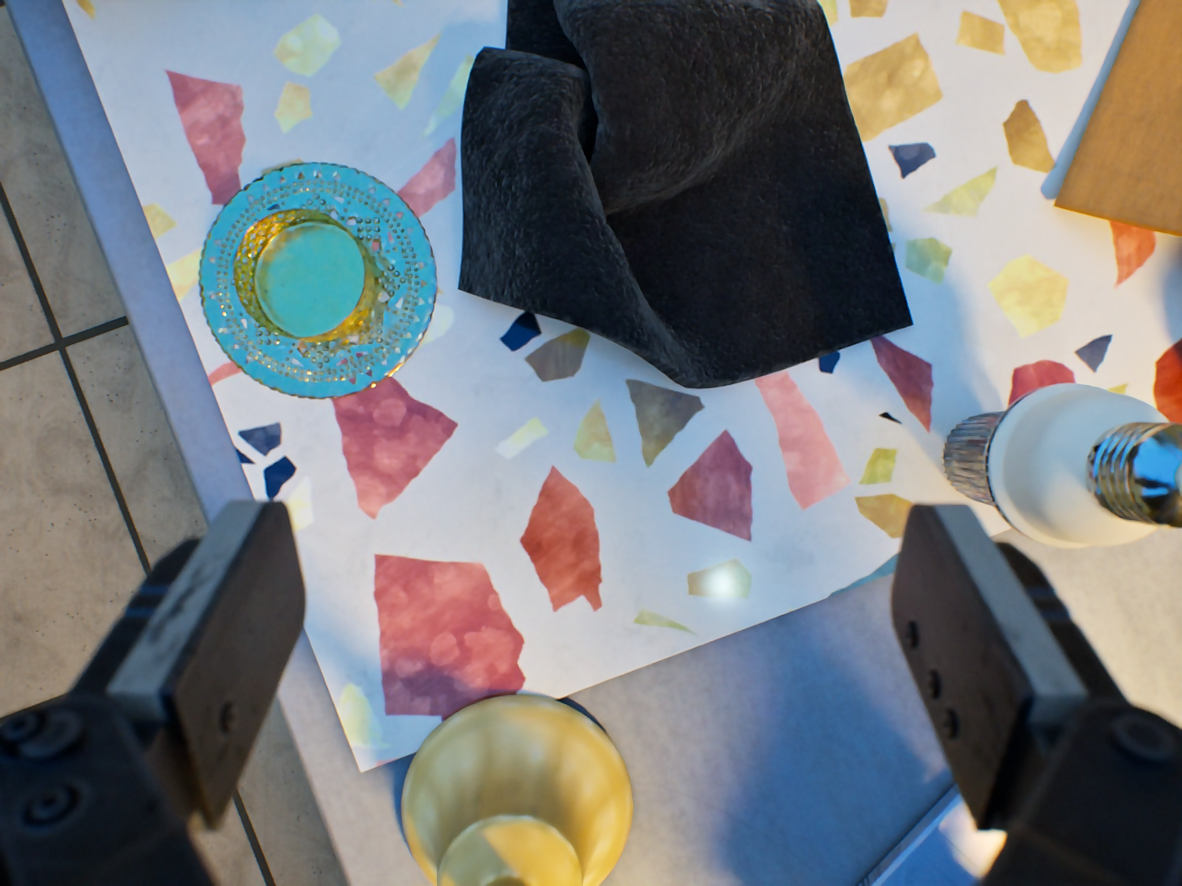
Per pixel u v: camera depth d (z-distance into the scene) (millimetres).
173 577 112
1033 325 324
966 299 324
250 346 316
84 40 313
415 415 320
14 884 72
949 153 322
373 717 322
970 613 104
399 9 315
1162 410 327
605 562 323
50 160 1099
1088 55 322
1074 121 323
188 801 98
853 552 325
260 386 318
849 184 317
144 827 76
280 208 315
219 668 102
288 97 315
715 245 315
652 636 324
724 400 322
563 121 283
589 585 323
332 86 315
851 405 324
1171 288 325
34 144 1098
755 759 330
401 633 322
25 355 1107
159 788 80
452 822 285
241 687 108
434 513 321
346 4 315
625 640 324
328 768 326
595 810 306
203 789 98
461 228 318
